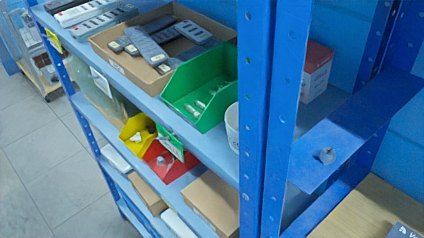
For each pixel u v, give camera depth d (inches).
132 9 36.70
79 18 37.10
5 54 110.13
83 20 37.50
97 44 32.73
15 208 76.95
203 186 35.24
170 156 40.88
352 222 24.97
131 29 32.76
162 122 25.93
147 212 51.60
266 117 16.06
